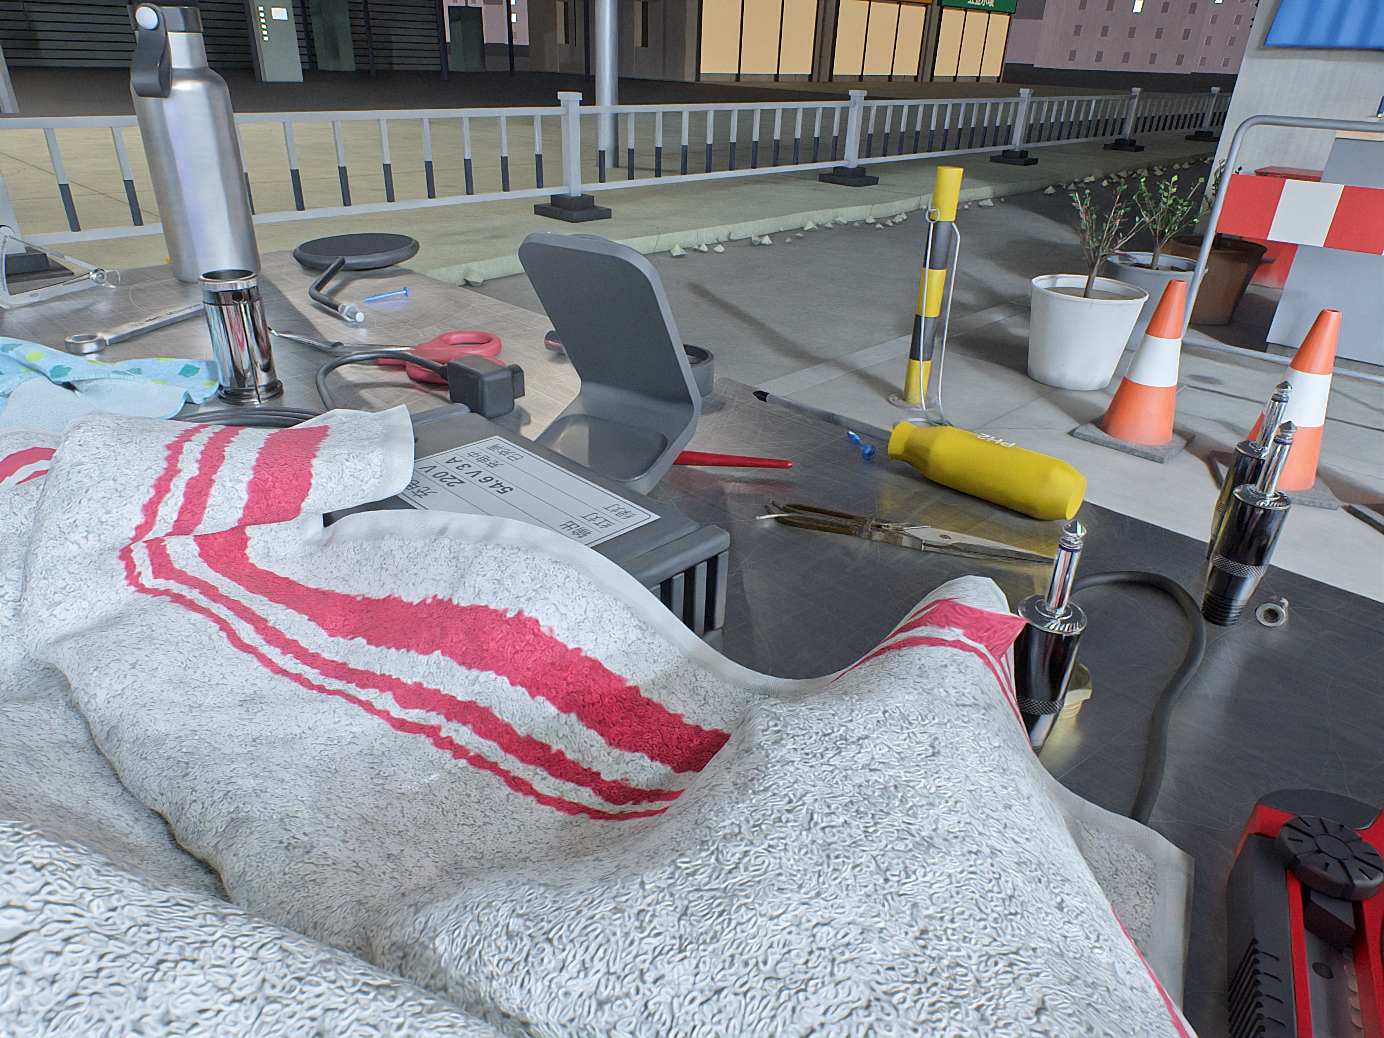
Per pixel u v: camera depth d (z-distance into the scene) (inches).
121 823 8.15
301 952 3.96
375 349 24.78
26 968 3.58
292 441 12.74
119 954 3.71
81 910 3.81
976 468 17.72
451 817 8.81
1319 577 84.04
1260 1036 7.53
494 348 25.21
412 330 27.35
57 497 10.66
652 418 18.94
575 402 19.54
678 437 18.40
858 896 4.82
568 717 9.84
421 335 26.93
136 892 4.02
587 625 10.41
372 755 9.38
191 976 3.71
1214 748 11.86
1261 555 13.66
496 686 9.95
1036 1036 4.14
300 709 9.87
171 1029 3.55
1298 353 96.35
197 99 28.93
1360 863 8.88
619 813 9.11
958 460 17.95
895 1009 4.22
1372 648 14.04
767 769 5.98
